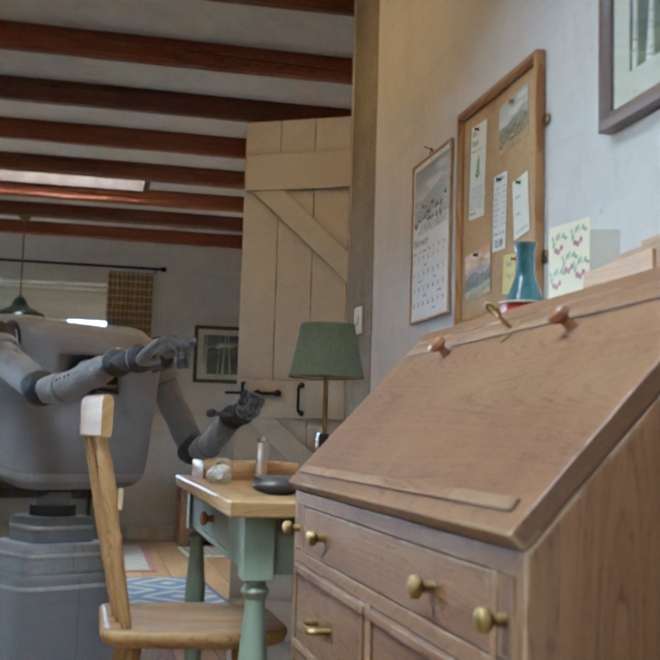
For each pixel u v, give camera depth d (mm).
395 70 3031
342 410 3697
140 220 7538
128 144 5522
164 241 8263
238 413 2870
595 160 1777
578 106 1852
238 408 2850
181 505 8022
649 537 838
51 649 2812
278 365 3808
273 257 3859
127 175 6210
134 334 2994
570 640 816
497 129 2200
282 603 3686
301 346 2875
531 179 2013
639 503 839
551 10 1985
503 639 848
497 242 2164
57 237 8460
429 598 1032
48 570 2861
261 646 1809
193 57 4277
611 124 1674
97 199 6837
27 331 2814
